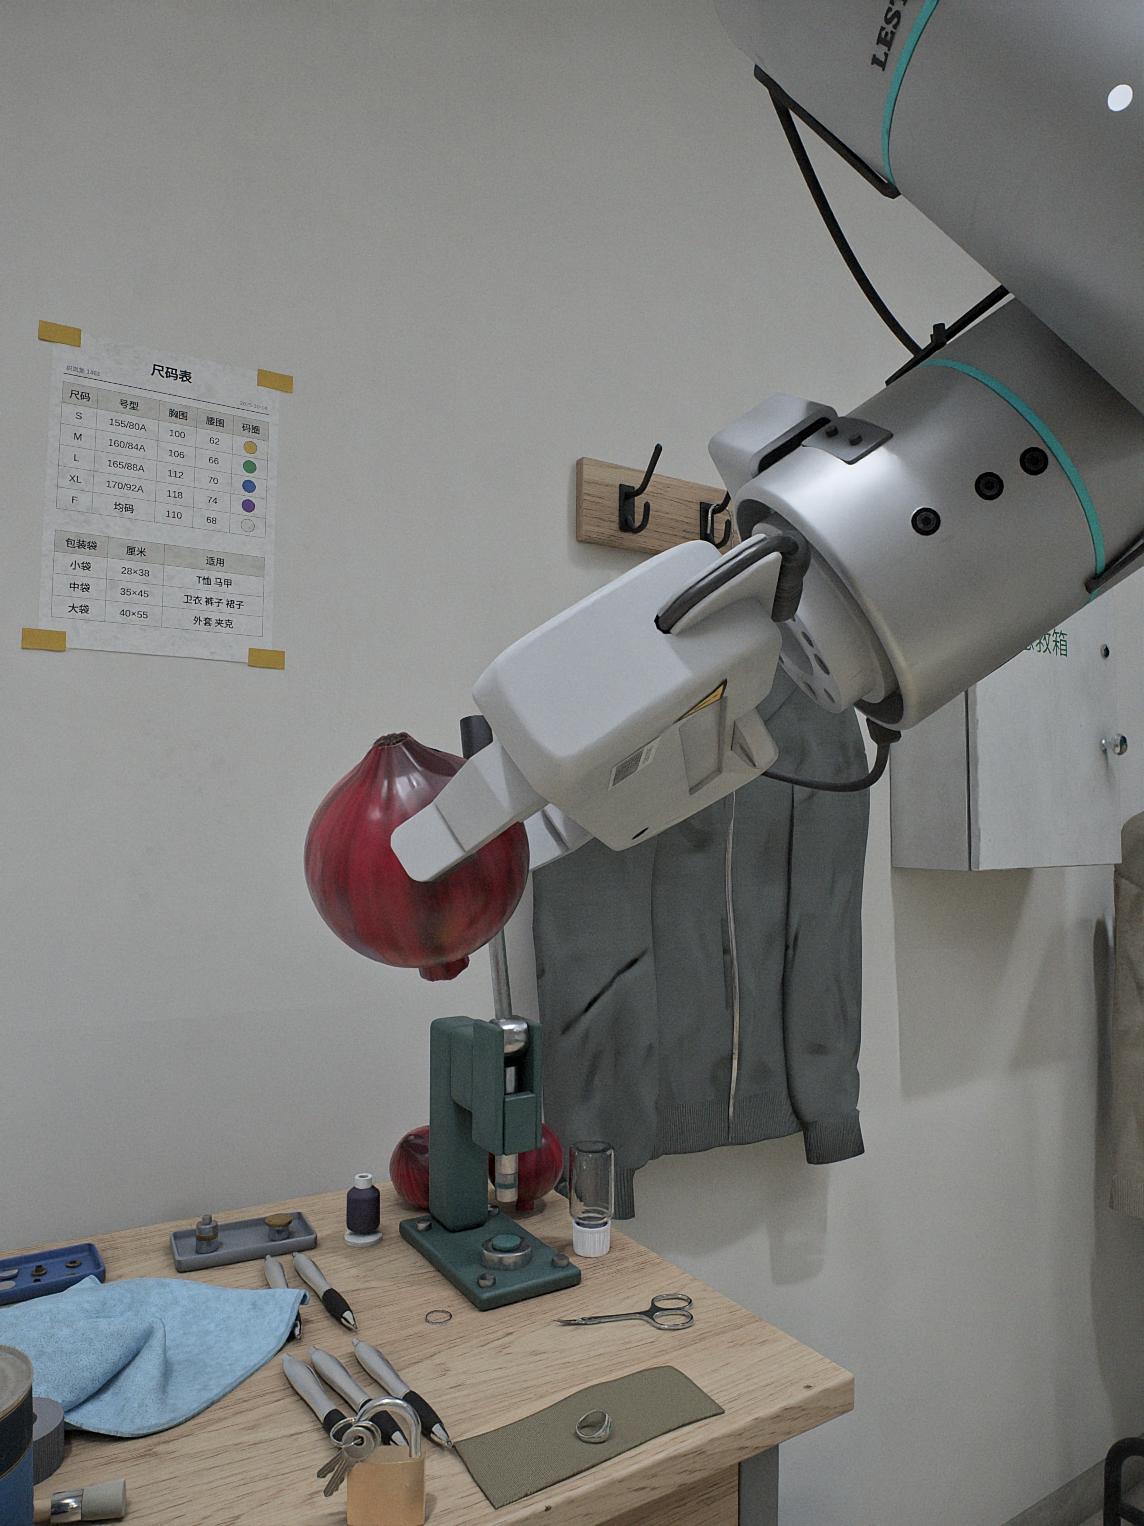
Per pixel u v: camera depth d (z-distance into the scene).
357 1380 0.627
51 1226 0.844
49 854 0.860
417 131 1.087
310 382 1.008
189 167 0.951
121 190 0.917
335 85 1.037
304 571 0.996
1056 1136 1.626
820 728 1.277
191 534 0.938
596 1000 1.071
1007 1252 1.544
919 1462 1.416
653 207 1.262
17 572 0.857
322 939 0.987
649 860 1.142
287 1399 0.604
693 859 1.176
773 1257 1.282
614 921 1.111
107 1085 0.875
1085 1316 1.653
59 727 0.870
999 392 0.283
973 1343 1.491
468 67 1.126
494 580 1.111
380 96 1.064
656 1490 0.547
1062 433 0.277
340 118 1.038
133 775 0.901
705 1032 1.162
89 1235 0.860
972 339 0.303
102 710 0.889
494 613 1.109
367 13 1.060
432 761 0.316
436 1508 0.506
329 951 0.990
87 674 0.884
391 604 1.044
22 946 0.845
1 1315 0.625
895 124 0.257
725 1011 1.175
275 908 0.964
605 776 0.253
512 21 1.161
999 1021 1.556
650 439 1.239
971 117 0.236
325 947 0.988
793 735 1.260
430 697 1.063
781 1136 1.215
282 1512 0.500
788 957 1.240
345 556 1.020
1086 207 0.222
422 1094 1.035
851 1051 1.305
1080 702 1.454
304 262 1.010
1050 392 0.279
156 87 0.937
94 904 0.878
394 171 1.069
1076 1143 1.656
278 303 0.994
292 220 1.005
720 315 1.314
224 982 0.935
